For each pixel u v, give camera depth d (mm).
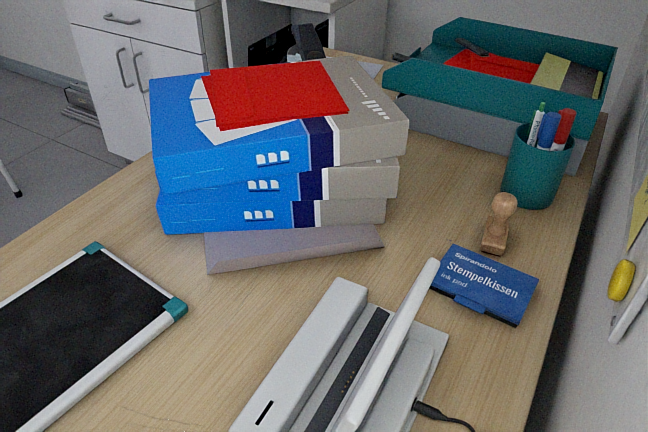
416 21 1498
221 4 1445
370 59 1127
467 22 964
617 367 320
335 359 500
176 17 1414
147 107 1722
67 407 460
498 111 776
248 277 602
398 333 387
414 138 857
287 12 1652
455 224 680
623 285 322
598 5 1226
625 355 312
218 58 1514
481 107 787
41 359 493
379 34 1507
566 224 681
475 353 518
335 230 668
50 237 656
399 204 714
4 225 1801
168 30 1460
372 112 604
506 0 1333
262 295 580
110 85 1762
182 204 629
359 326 532
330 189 624
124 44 1598
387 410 427
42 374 480
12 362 489
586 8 1244
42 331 520
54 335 516
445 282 576
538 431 540
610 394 312
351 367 491
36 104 2554
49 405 454
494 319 553
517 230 671
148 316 537
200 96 637
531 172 668
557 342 673
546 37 904
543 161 651
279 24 1635
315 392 472
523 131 704
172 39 1472
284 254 600
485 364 508
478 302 553
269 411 432
